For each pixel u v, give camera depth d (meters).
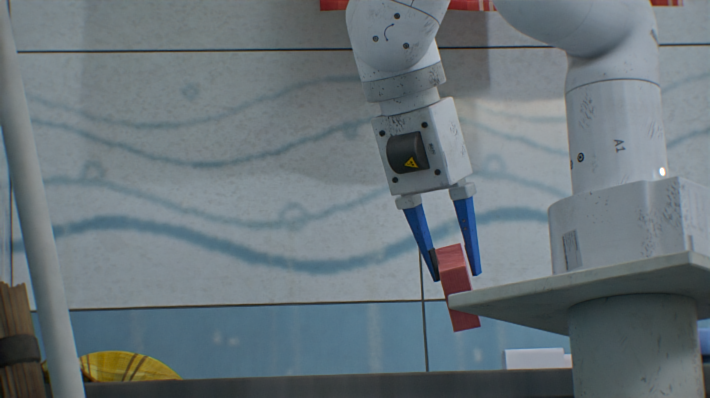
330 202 2.176
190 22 2.212
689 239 1.530
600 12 1.591
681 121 2.248
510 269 2.180
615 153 1.593
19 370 1.659
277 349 2.127
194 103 2.188
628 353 1.541
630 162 1.591
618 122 1.599
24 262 2.121
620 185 1.555
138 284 2.129
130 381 1.741
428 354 2.145
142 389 1.739
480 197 2.198
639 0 1.633
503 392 1.775
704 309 1.633
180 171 2.166
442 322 2.156
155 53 2.198
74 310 2.115
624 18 1.616
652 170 1.596
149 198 2.154
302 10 2.231
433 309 2.158
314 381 1.758
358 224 2.174
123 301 2.122
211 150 2.176
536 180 2.210
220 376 2.113
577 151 1.615
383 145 1.833
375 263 2.164
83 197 2.146
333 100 2.207
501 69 2.239
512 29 2.253
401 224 2.179
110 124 2.171
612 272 1.493
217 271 2.142
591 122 1.607
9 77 1.393
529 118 2.228
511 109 2.228
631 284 1.516
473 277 2.173
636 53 1.621
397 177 1.835
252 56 2.210
